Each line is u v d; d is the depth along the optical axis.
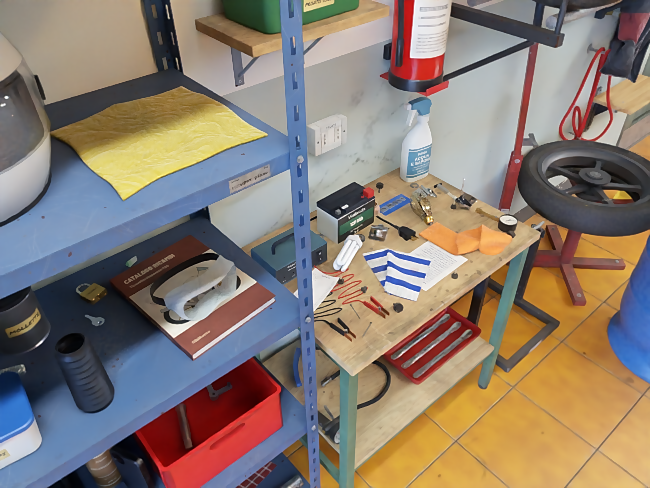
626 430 1.924
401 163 1.772
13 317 0.993
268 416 1.293
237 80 1.265
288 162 0.880
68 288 1.180
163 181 0.807
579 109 2.580
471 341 1.899
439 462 1.839
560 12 1.324
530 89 2.047
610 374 2.107
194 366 1.017
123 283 1.164
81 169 0.834
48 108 0.996
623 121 3.107
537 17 1.882
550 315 2.343
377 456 1.858
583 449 1.870
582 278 2.517
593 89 2.417
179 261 1.217
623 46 2.261
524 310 2.367
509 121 2.224
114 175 0.808
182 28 1.121
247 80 1.287
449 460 1.844
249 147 0.881
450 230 1.585
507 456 1.853
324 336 1.291
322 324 1.320
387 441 1.659
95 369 0.896
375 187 1.769
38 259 0.676
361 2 1.202
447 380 1.792
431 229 1.590
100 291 1.151
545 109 2.386
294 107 0.864
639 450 1.865
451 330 1.941
